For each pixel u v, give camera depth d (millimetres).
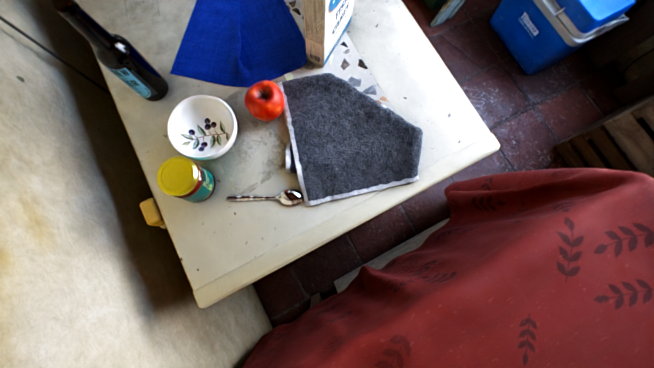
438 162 582
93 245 532
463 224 948
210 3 647
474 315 478
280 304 1368
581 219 517
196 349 682
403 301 547
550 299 491
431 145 590
